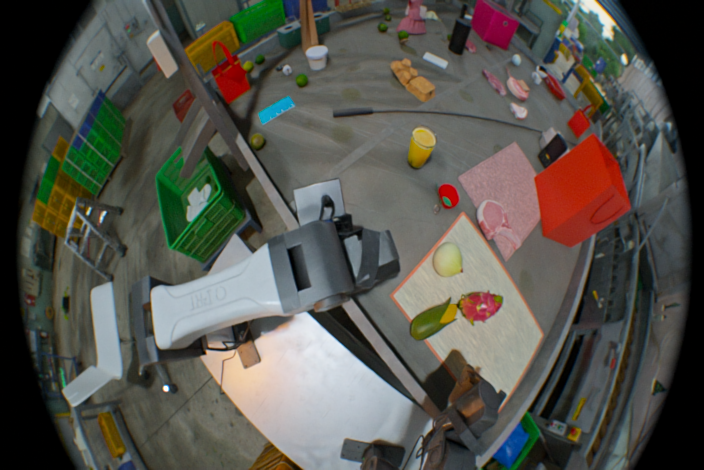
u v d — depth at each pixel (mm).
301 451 475
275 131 685
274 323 580
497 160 657
